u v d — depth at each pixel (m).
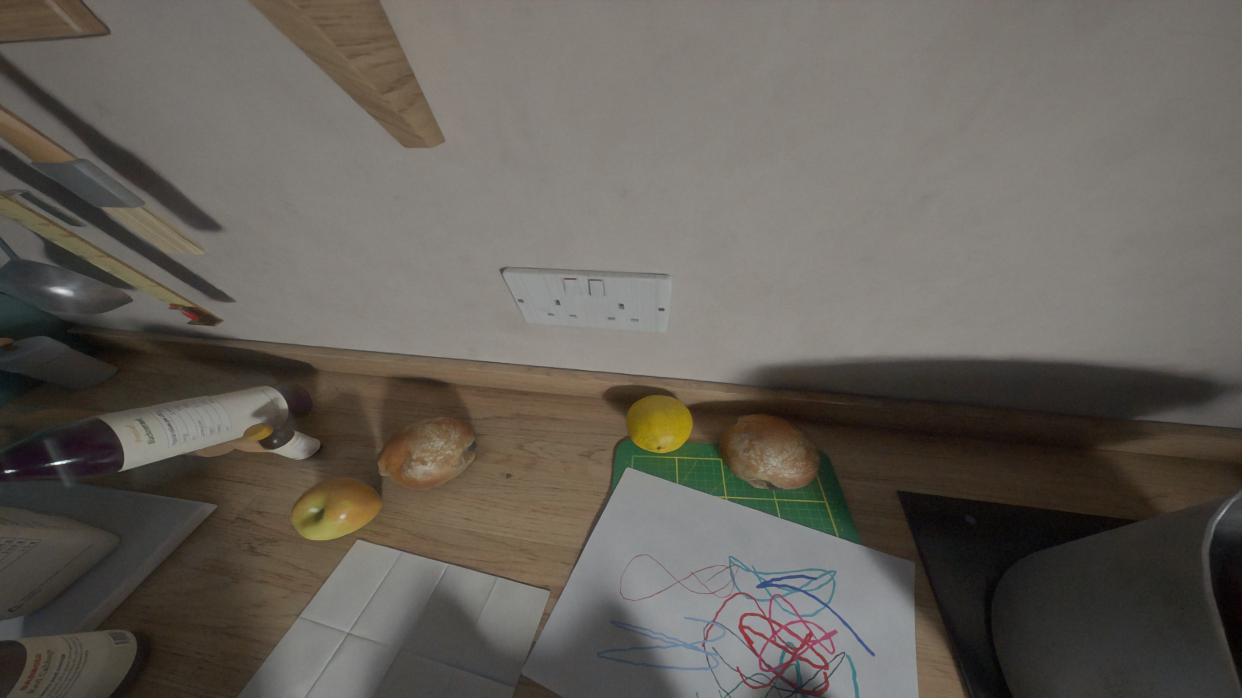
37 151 0.216
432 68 0.196
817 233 0.247
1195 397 0.334
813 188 0.221
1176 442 0.372
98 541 0.349
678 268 0.293
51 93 0.243
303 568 0.356
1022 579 0.289
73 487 0.417
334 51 0.157
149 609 0.336
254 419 0.423
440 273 0.344
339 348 0.526
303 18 0.143
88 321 0.582
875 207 0.225
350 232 0.315
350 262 0.350
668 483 0.399
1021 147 0.186
